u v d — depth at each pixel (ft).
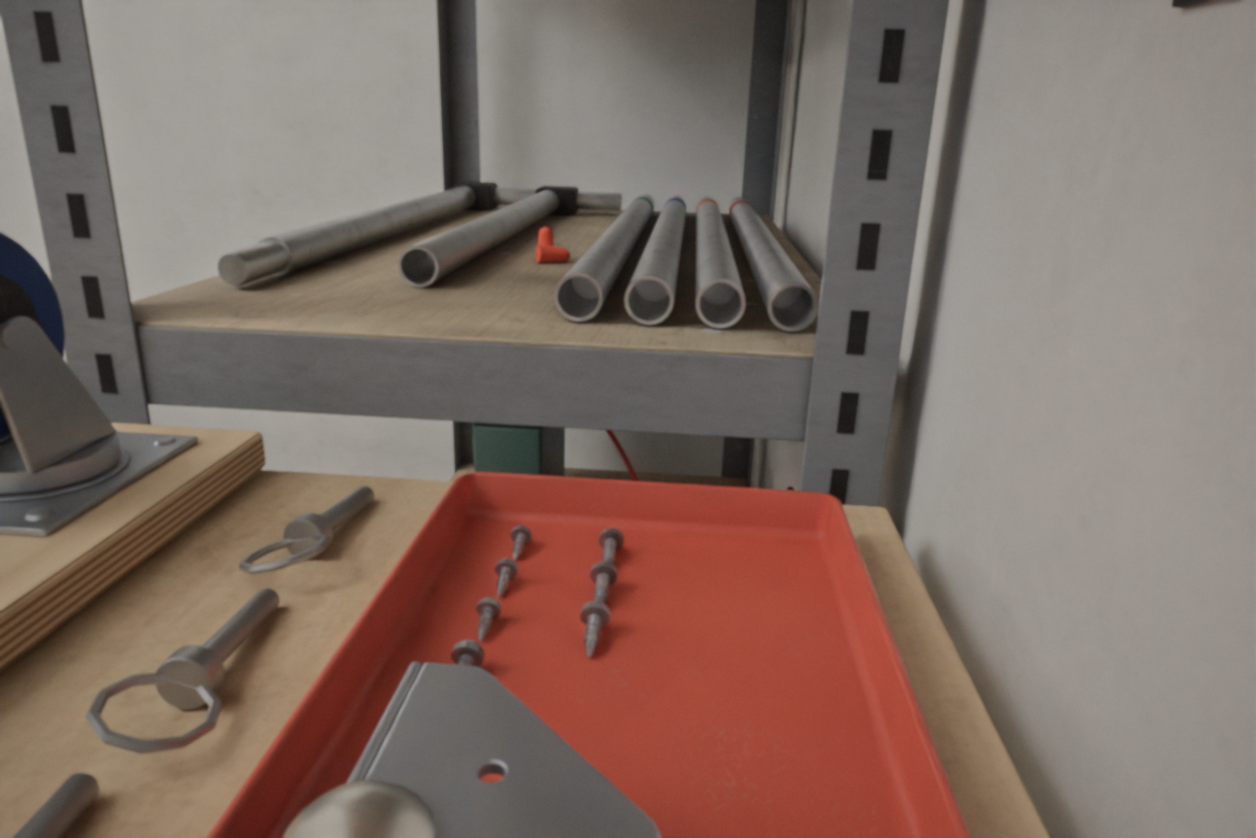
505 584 0.940
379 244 2.273
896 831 0.638
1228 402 0.575
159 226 3.888
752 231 2.119
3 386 0.921
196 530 1.089
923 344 1.318
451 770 0.451
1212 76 0.613
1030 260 0.922
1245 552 0.549
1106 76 0.772
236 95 3.668
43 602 0.834
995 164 1.045
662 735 0.731
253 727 0.741
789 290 1.548
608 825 0.418
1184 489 0.619
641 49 3.469
